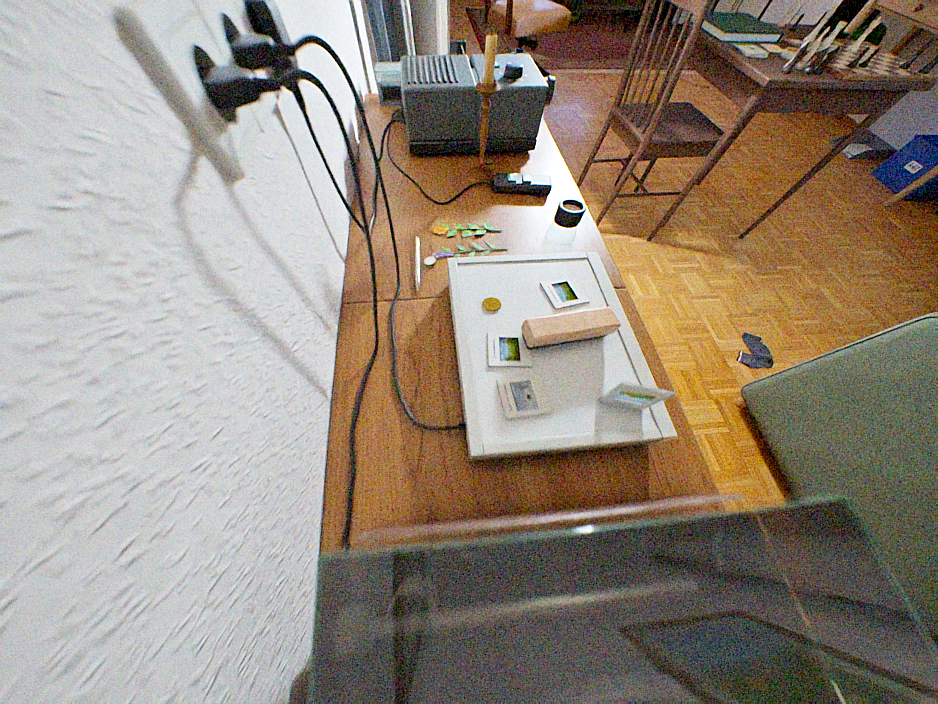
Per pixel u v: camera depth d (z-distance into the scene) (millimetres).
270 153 246
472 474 304
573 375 308
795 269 1476
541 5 1878
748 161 1935
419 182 526
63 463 96
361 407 334
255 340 209
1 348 83
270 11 211
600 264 377
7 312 85
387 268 429
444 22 806
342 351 366
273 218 245
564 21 1932
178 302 147
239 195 201
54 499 92
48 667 86
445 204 498
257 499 195
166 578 127
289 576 222
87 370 105
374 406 335
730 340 1270
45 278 95
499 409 290
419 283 409
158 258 137
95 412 106
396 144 585
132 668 109
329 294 365
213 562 153
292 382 257
